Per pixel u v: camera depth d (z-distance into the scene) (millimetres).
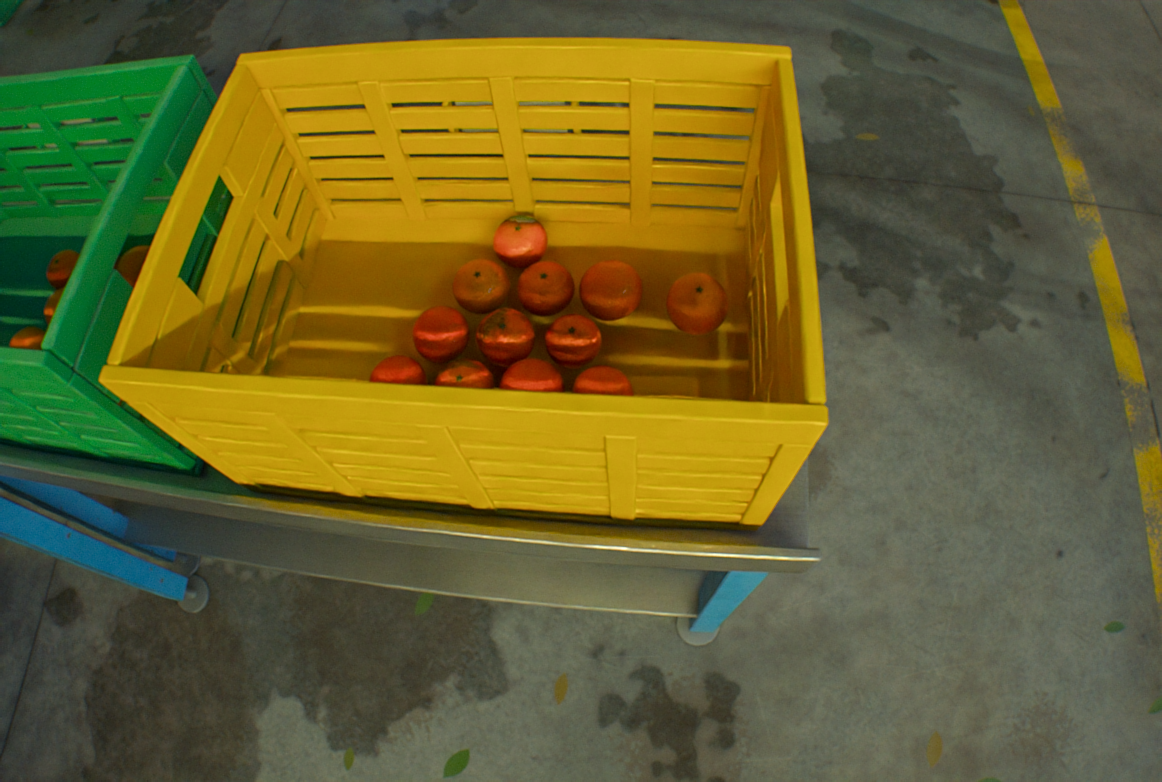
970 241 1675
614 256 788
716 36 2028
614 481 551
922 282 1625
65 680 1262
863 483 1418
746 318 748
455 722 1240
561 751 1213
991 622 1273
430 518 677
